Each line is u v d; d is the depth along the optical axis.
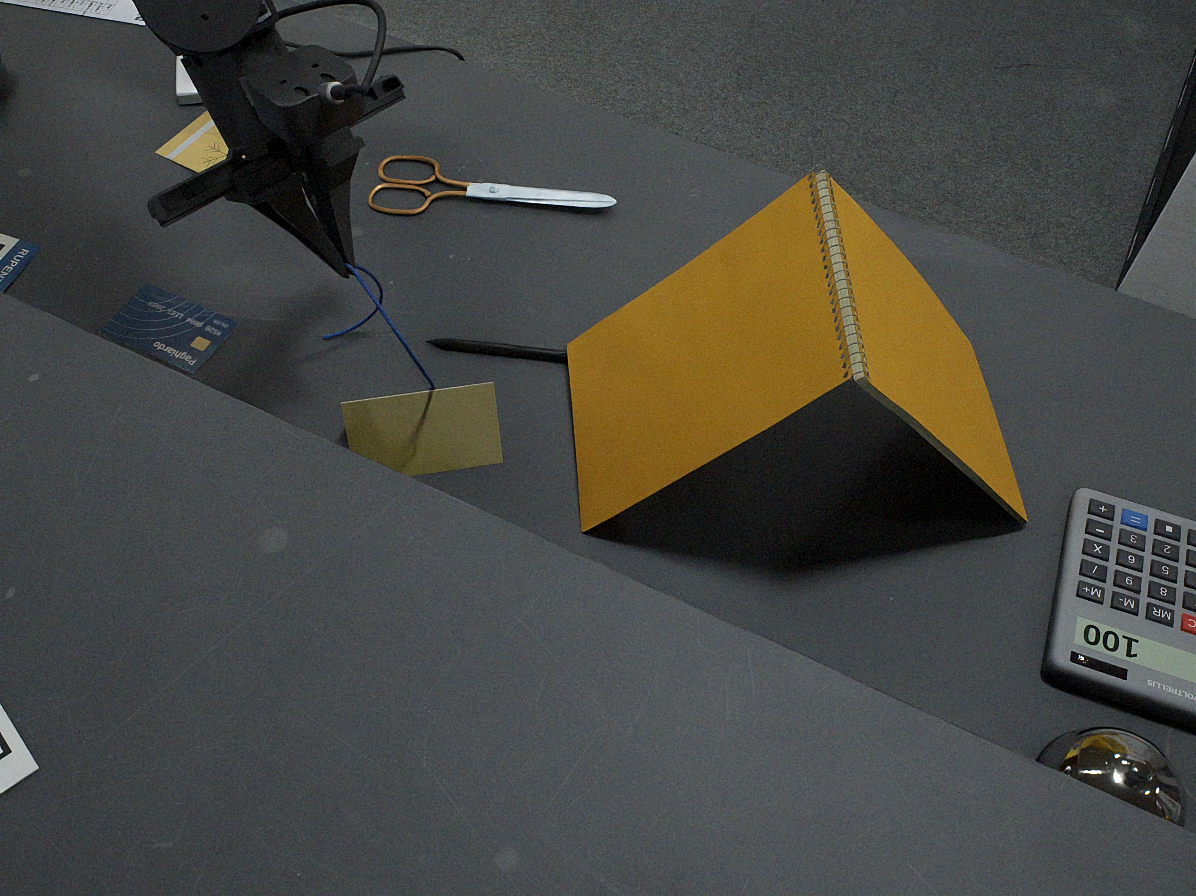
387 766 0.445
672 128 2.311
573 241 0.933
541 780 0.443
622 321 0.819
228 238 0.925
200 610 0.480
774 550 0.778
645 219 0.949
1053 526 0.795
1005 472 0.787
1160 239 1.926
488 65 2.405
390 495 0.513
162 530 0.500
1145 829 0.439
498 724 0.455
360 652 0.471
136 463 0.519
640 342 0.797
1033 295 0.914
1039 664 0.737
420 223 0.940
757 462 0.818
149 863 0.422
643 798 0.441
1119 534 0.775
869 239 0.732
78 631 0.473
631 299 0.900
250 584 0.487
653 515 0.791
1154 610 0.739
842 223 0.703
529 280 0.908
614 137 1.004
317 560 0.494
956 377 0.774
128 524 0.501
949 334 0.808
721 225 0.948
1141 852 0.434
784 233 0.721
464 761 0.447
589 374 0.828
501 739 0.452
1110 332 0.894
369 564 0.494
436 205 0.952
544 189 0.953
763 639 0.479
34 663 0.465
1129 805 0.444
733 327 0.731
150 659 0.467
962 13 2.548
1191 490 0.814
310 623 0.478
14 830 0.428
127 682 0.461
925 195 2.223
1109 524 0.778
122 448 0.523
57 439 0.525
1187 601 0.744
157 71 1.036
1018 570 0.775
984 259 0.934
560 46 2.446
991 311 0.903
